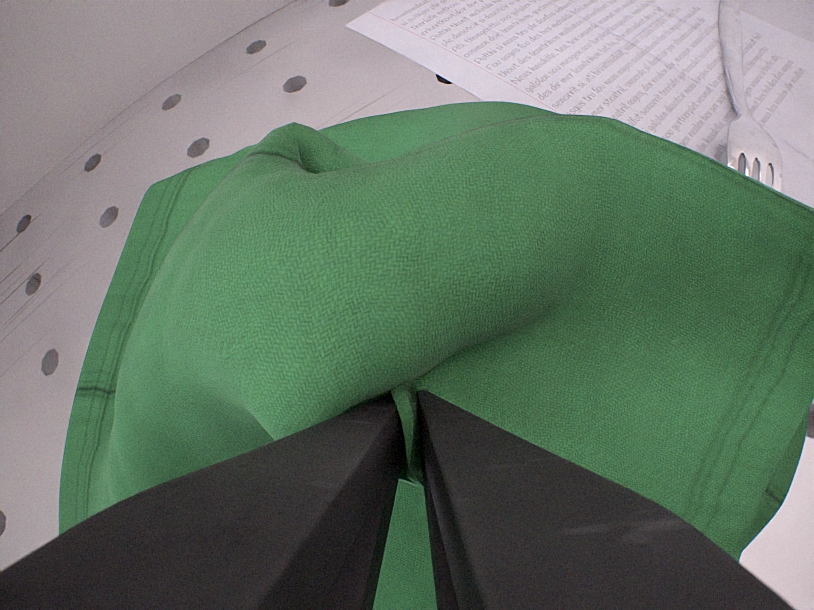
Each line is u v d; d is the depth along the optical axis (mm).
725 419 96
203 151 230
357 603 60
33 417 174
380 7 246
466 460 57
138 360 96
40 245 215
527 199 81
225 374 77
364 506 61
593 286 97
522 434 100
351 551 68
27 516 155
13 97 197
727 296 93
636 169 89
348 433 68
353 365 73
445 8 237
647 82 198
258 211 79
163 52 238
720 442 96
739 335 94
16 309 200
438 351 82
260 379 72
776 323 90
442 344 82
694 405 98
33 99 205
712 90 192
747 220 86
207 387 89
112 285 190
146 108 244
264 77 234
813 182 165
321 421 75
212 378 83
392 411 80
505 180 80
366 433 69
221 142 218
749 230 87
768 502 119
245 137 217
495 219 79
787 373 91
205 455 112
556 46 214
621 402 101
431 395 90
